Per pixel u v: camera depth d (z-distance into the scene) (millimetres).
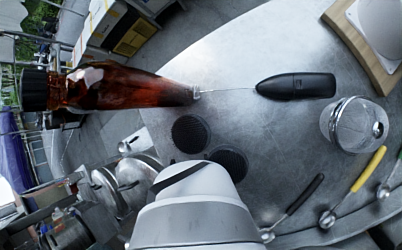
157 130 260
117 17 779
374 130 51
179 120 219
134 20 916
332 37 105
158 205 51
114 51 1139
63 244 332
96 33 809
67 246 341
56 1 3306
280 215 172
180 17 1056
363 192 95
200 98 212
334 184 126
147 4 788
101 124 1882
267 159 177
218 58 190
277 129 167
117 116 1631
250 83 176
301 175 154
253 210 194
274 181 175
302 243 125
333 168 128
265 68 163
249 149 189
